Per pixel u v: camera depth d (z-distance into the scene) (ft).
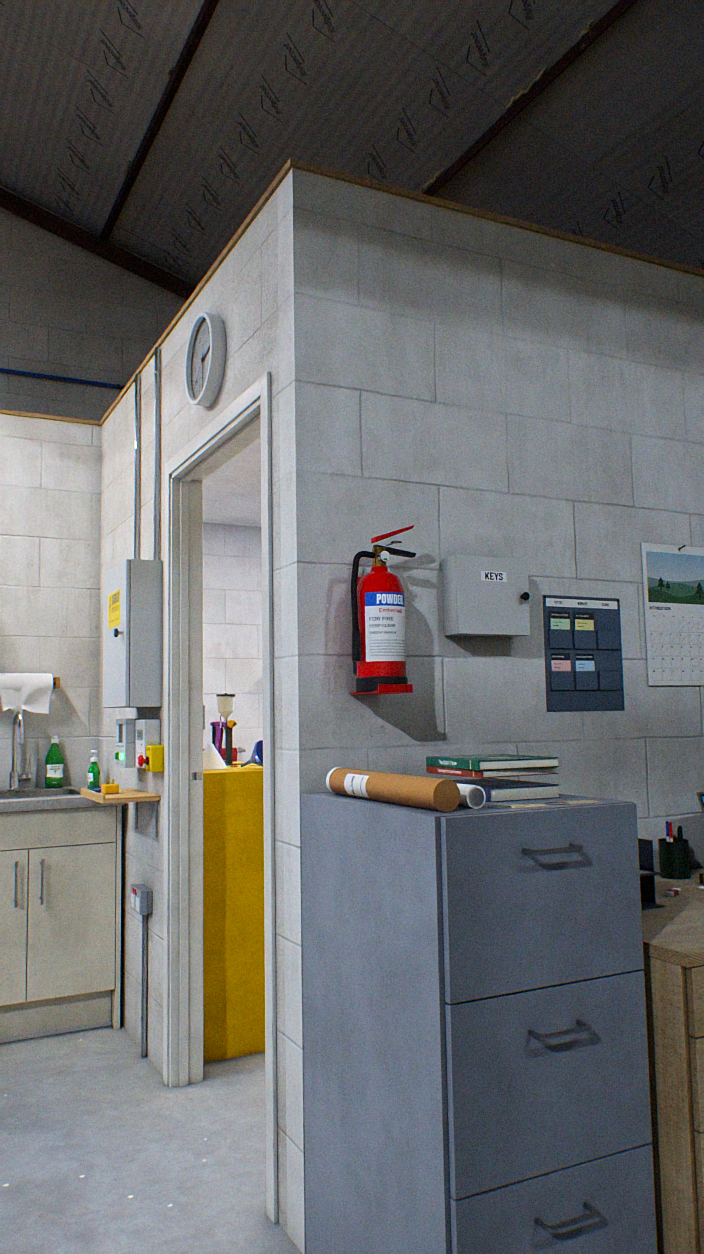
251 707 19.882
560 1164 5.504
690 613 9.181
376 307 7.908
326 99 14.230
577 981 5.716
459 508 8.090
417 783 5.828
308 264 7.653
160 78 14.701
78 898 11.806
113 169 17.181
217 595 19.784
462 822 5.430
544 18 11.977
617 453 8.976
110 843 12.048
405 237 8.112
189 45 13.606
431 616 7.855
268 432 7.904
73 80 15.240
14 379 18.339
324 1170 6.591
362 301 7.852
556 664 8.384
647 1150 5.801
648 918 6.789
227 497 17.556
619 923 5.875
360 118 14.422
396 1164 5.693
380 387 7.849
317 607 7.388
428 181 15.291
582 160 14.129
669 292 9.508
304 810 7.086
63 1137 8.828
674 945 6.006
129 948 11.832
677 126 13.049
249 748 19.773
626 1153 5.726
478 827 5.476
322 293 7.686
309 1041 6.882
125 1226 7.267
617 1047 5.774
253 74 14.126
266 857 7.630
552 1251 5.422
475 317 8.369
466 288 8.355
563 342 8.806
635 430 9.111
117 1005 11.892
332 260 7.759
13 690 13.033
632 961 5.892
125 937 12.040
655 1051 6.011
